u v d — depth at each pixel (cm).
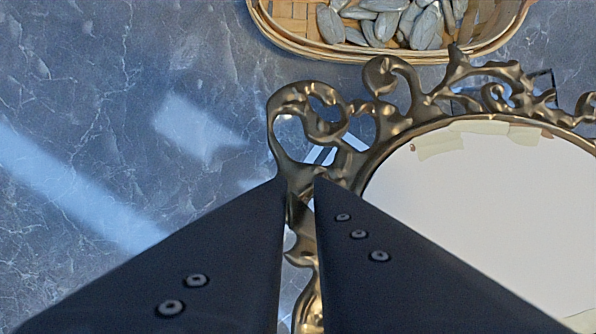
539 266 18.9
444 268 7.4
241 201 11.3
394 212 19.2
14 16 42.6
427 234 19.0
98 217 46.6
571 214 19.8
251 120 46.3
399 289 6.6
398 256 7.9
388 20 42.8
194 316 5.8
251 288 6.9
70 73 43.9
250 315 6.2
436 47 43.7
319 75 46.2
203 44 44.6
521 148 20.8
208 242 8.4
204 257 7.6
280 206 11.6
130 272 7.0
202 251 7.9
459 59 22.4
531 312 6.2
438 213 19.4
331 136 20.3
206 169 46.8
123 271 7.1
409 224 19.1
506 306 6.2
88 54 43.8
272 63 45.5
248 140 46.6
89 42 43.6
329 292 7.7
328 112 46.9
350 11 43.3
